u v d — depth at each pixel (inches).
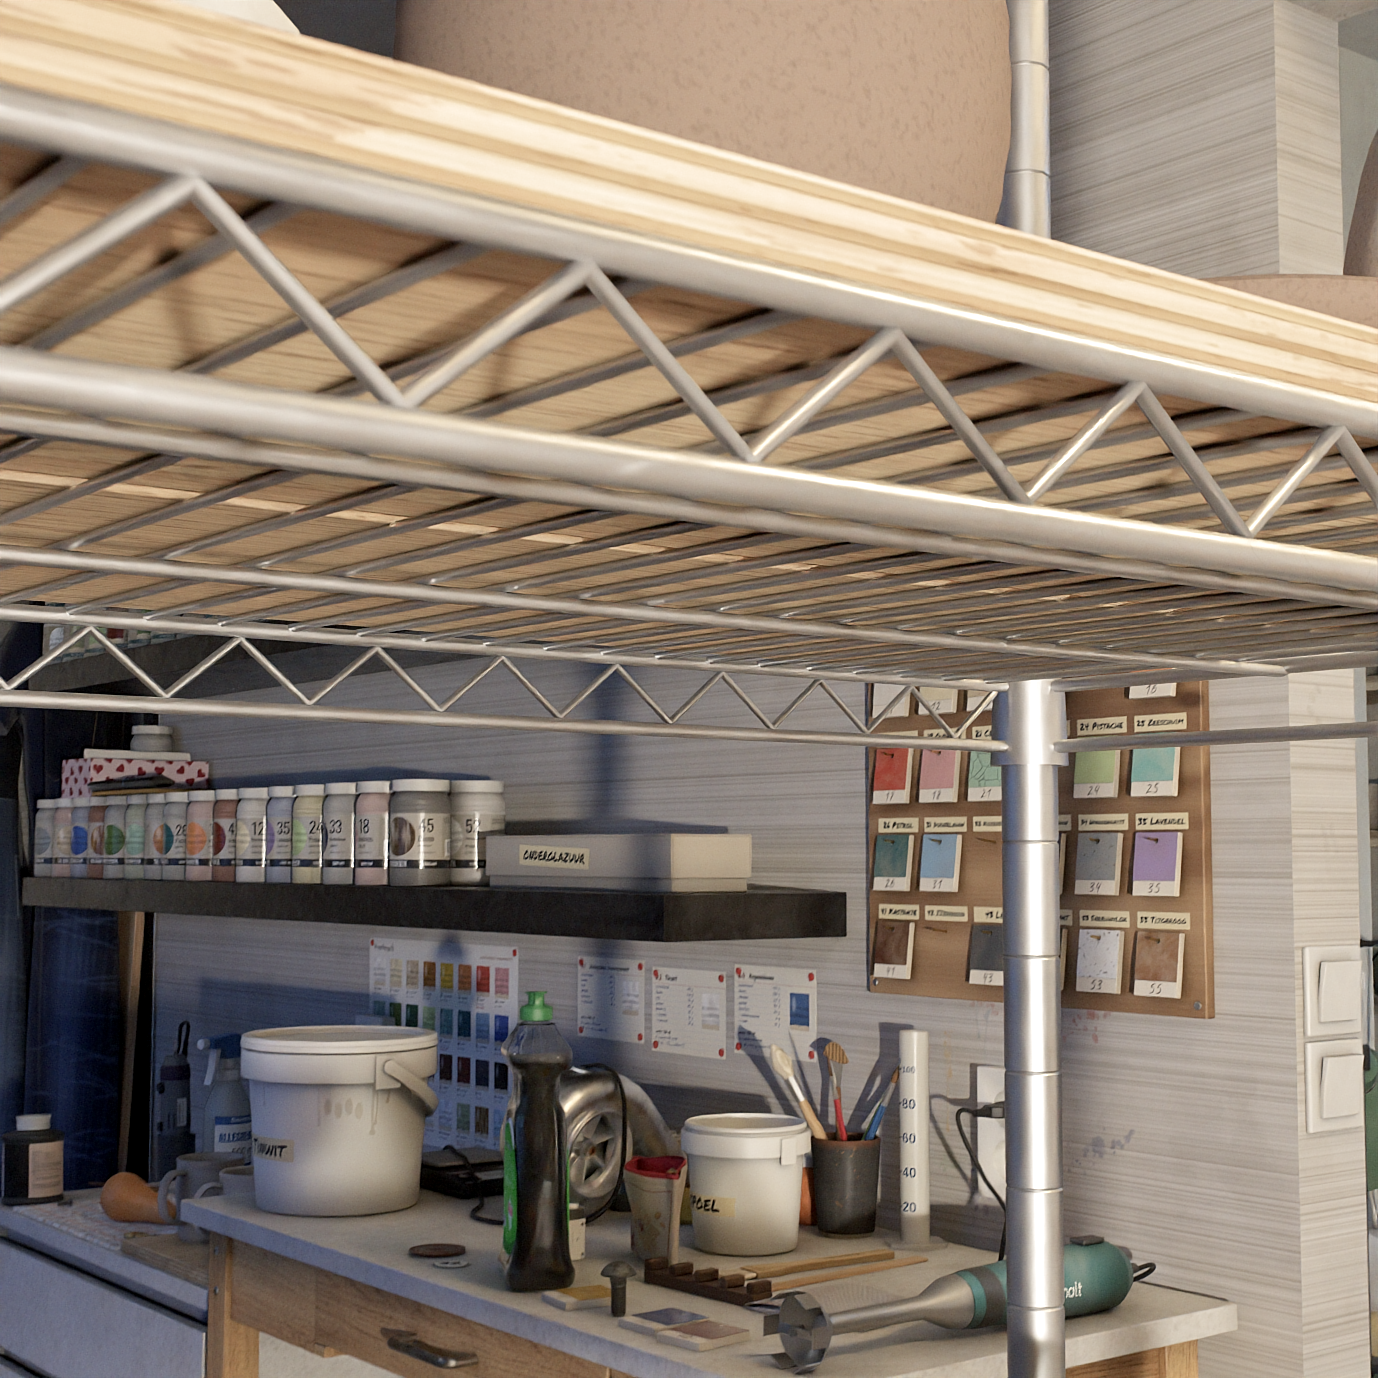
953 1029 84.67
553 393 13.20
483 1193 93.82
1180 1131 75.20
